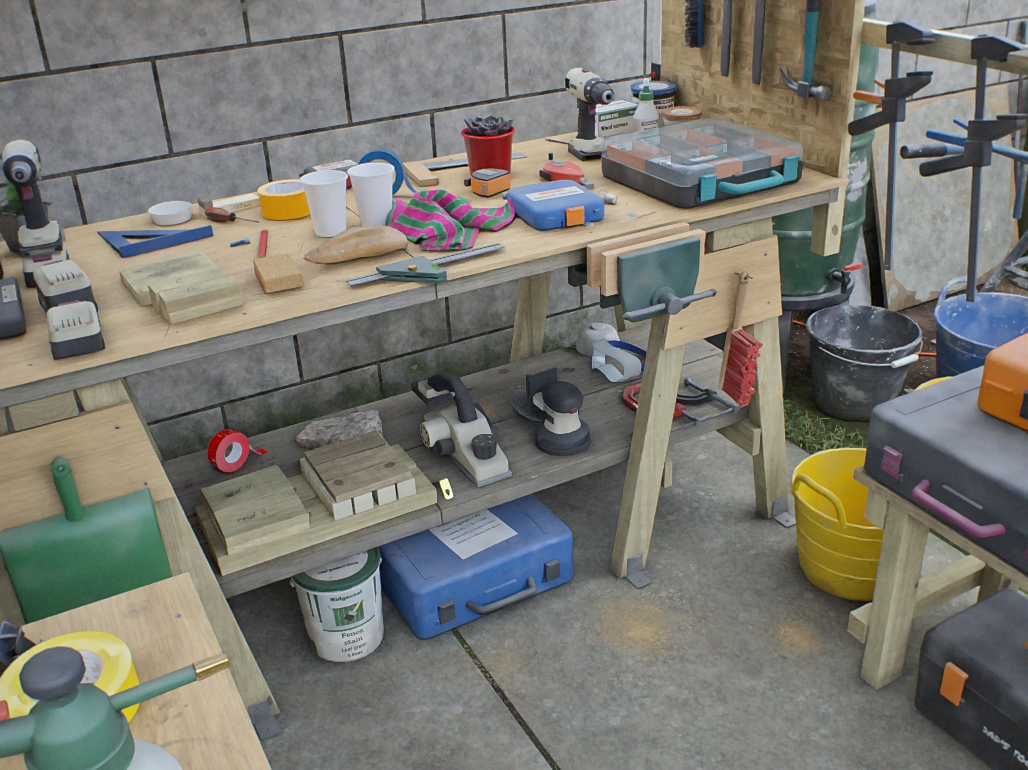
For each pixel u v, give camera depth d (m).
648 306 1.878
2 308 1.603
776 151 2.158
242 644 1.914
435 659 2.147
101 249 1.954
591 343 2.650
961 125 1.853
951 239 3.636
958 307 2.980
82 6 2.175
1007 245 3.772
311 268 1.812
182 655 1.150
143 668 1.134
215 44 2.338
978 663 1.794
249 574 1.920
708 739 1.924
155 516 1.673
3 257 1.942
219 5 2.308
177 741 1.037
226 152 2.450
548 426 2.251
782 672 2.068
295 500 1.996
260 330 1.652
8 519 1.586
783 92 2.220
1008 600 1.933
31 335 1.611
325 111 2.527
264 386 2.750
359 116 2.574
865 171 2.865
